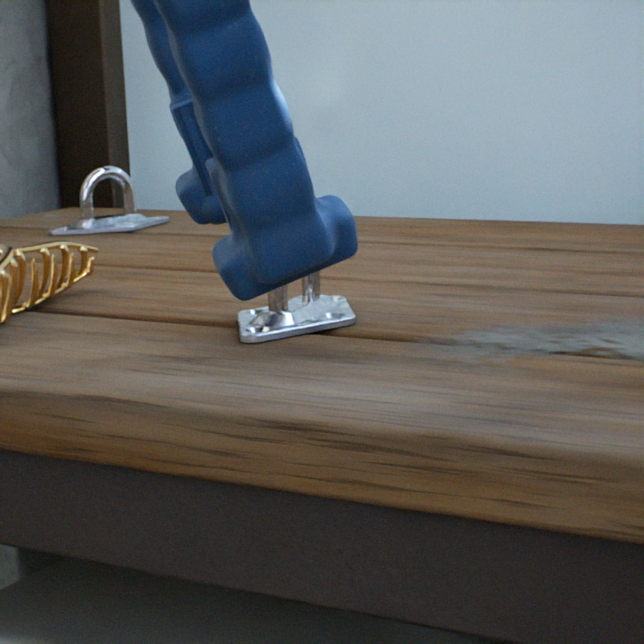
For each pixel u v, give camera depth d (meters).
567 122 0.699
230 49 0.351
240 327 0.425
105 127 0.826
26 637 0.475
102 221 0.697
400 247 0.601
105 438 0.362
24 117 0.829
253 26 0.350
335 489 0.328
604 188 0.695
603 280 0.499
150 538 0.370
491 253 0.574
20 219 0.763
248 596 0.502
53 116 0.850
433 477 0.314
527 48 0.702
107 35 0.818
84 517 0.380
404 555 0.330
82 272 0.516
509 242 0.604
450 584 0.325
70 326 0.451
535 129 0.708
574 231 0.631
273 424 0.334
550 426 0.312
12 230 0.715
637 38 0.673
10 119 0.819
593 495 0.295
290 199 0.378
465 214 0.737
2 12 0.807
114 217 0.702
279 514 0.347
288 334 0.420
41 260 0.606
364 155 0.761
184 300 0.491
